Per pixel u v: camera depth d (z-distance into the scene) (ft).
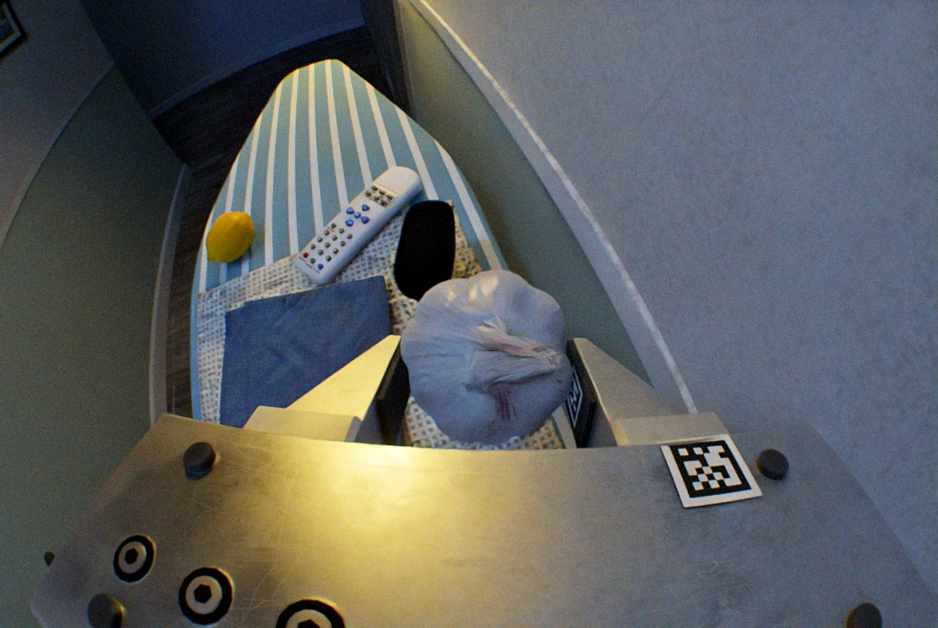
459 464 0.166
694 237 0.552
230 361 0.990
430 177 1.341
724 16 0.293
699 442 0.172
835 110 0.224
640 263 0.746
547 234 1.218
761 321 0.455
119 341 3.031
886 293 0.236
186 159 5.690
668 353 0.726
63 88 1.682
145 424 3.141
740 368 0.526
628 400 0.275
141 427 3.048
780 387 0.440
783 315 0.408
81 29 1.591
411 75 2.937
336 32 7.745
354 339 1.005
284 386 0.945
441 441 0.958
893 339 0.234
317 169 1.378
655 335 0.744
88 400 2.263
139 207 3.770
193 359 1.034
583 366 0.332
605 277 0.879
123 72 4.988
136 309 3.499
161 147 4.392
